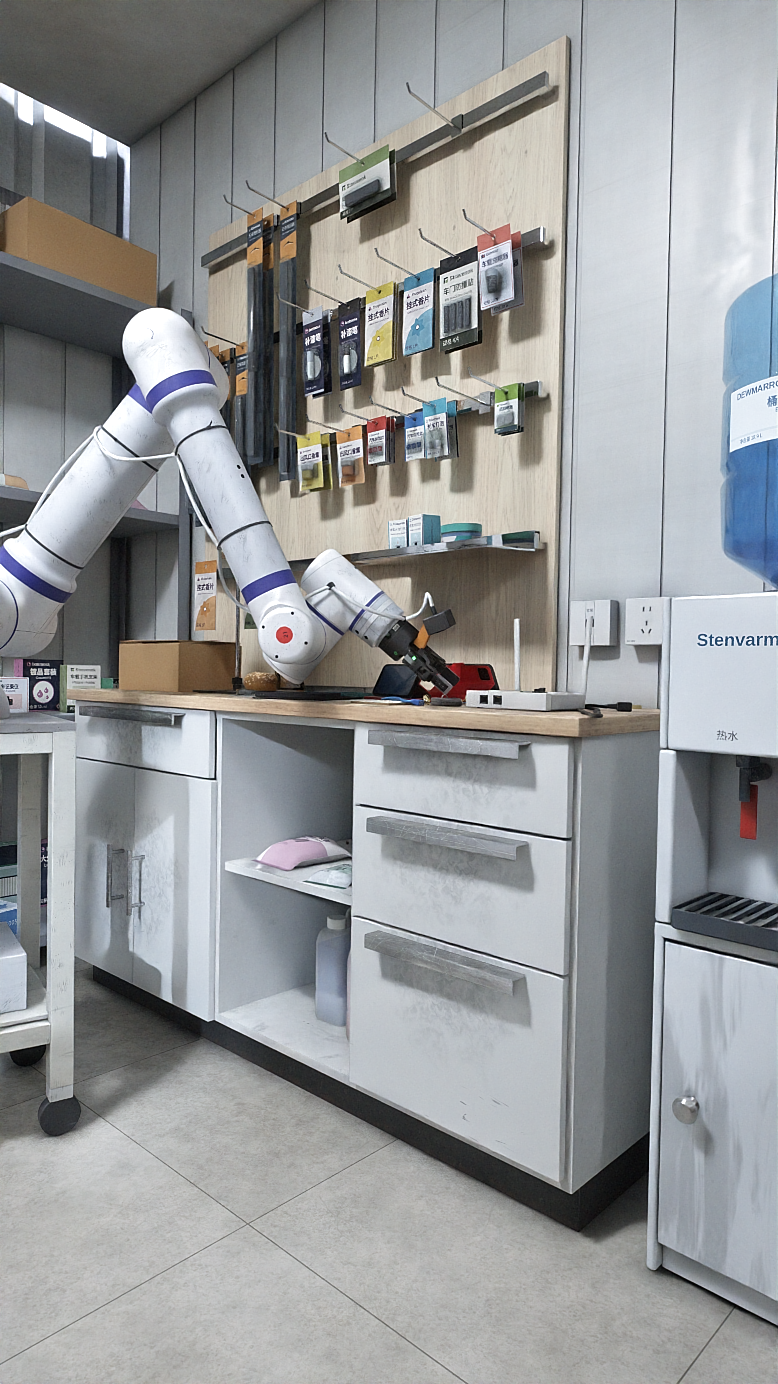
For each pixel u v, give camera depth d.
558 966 1.257
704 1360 1.064
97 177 2.886
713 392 1.523
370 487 2.077
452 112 1.898
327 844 1.871
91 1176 1.425
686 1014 1.169
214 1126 1.587
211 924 1.853
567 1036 1.268
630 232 1.630
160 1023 2.040
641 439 1.617
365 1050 1.529
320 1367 1.043
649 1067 1.437
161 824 1.974
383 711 1.477
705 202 1.531
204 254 2.566
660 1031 1.196
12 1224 1.299
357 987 1.541
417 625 1.977
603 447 1.671
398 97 2.031
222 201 2.504
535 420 1.756
